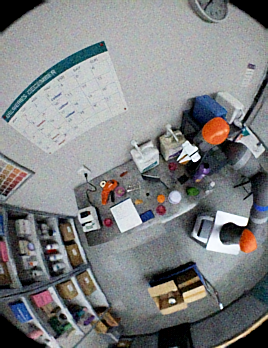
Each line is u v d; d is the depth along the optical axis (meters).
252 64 0.353
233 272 0.988
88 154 0.796
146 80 0.476
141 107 0.630
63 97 0.384
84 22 0.132
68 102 0.418
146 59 0.367
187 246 1.403
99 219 0.915
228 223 0.781
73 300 0.860
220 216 0.854
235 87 0.632
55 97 0.362
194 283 0.849
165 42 0.293
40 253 0.833
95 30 0.182
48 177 0.782
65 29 0.128
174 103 0.680
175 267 1.309
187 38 0.269
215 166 0.868
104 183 0.998
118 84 0.448
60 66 0.258
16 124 0.333
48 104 0.370
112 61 0.335
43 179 0.768
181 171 0.939
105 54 0.294
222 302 0.758
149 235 1.587
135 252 1.520
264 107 1.028
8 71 0.127
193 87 0.587
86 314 0.737
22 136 0.406
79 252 1.540
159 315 0.937
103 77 0.389
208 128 0.458
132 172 1.025
